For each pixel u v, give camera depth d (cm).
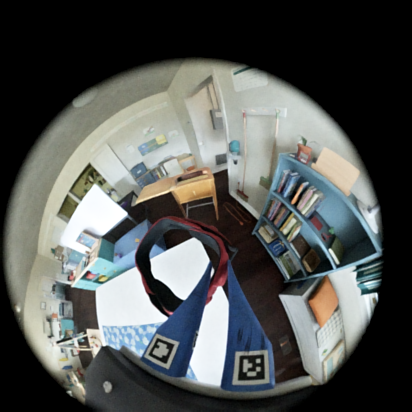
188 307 5.9
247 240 126.7
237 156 84.8
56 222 130.0
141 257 22.0
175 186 100.8
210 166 201.9
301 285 59.1
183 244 60.3
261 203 109.5
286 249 93.9
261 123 30.8
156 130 123.6
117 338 43.5
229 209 157.5
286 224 64.2
